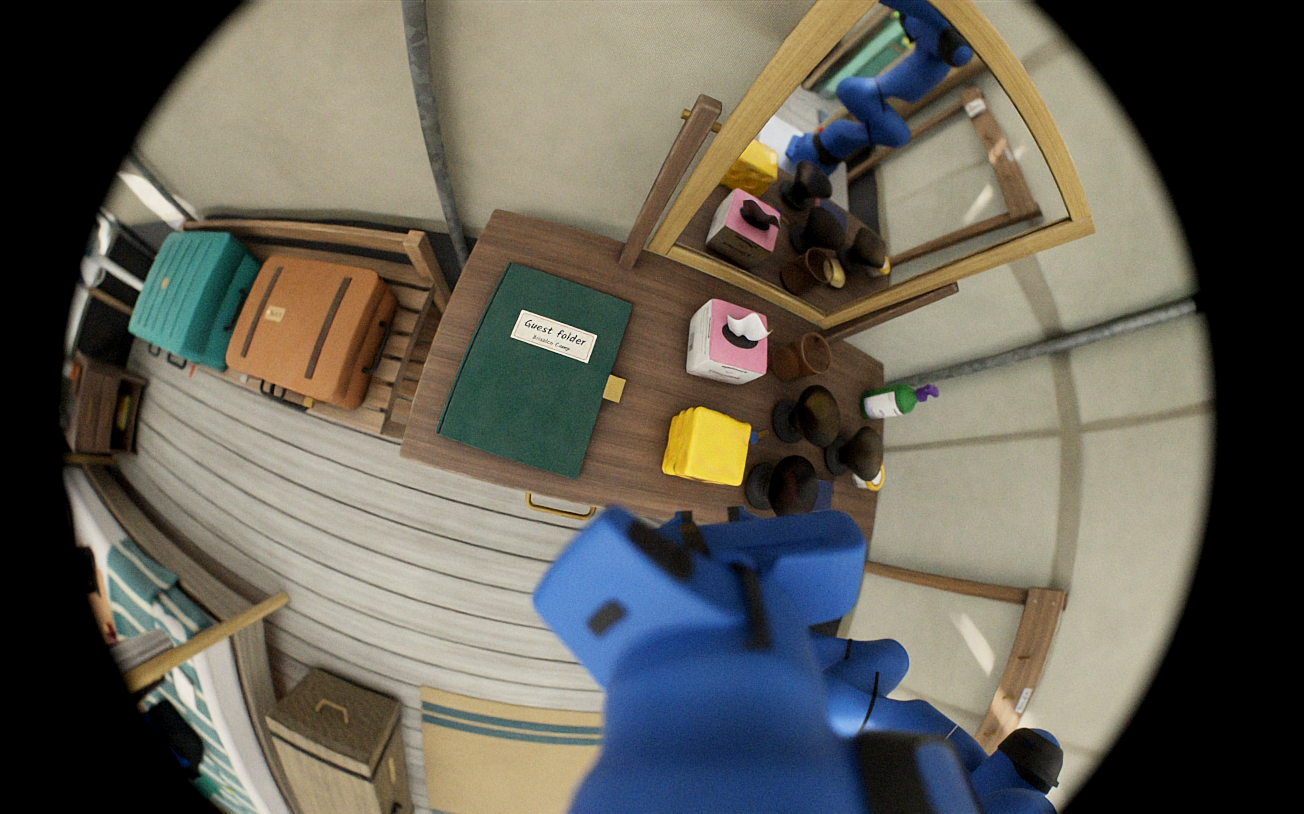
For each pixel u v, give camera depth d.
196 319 0.349
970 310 0.519
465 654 1.029
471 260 0.515
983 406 0.638
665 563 0.119
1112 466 0.234
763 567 0.169
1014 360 0.525
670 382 0.590
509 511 1.170
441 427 0.461
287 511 0.877
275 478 0.873
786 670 0.082
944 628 0.561
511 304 0.507
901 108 0.169
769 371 0.657
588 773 0.062
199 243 0.322
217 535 0.700
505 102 0.354
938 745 0.053
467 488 1.136
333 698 0.672
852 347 0.751
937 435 0.784
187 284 0.313
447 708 0.948
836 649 0.447
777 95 0.212
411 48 0.194
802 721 0.066
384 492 1.035
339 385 0.546
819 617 0.161
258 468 0.844
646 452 0.562
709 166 0.337
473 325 0.505
